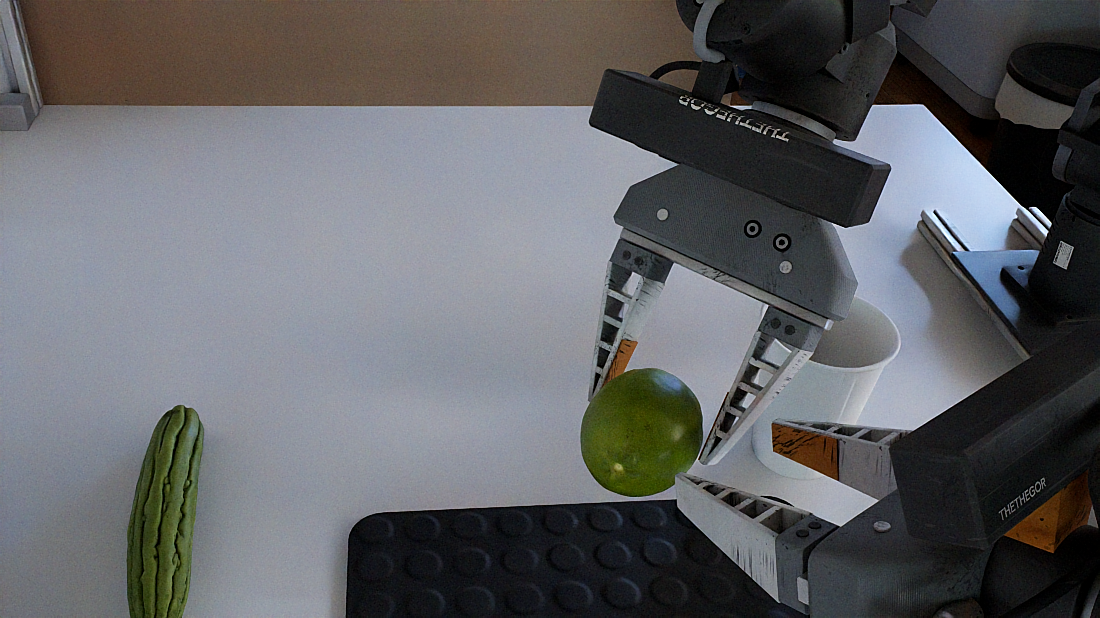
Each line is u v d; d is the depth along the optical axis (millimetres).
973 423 314
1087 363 339
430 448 727
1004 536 353
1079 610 331
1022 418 312
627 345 521
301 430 732
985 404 327
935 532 310
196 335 808
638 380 490
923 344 861
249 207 959
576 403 774
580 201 1008
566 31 1836
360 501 684
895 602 350
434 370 793
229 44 1747
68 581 620
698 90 446
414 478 703
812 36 430
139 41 1719
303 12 1736
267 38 1752
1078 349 355
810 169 413
